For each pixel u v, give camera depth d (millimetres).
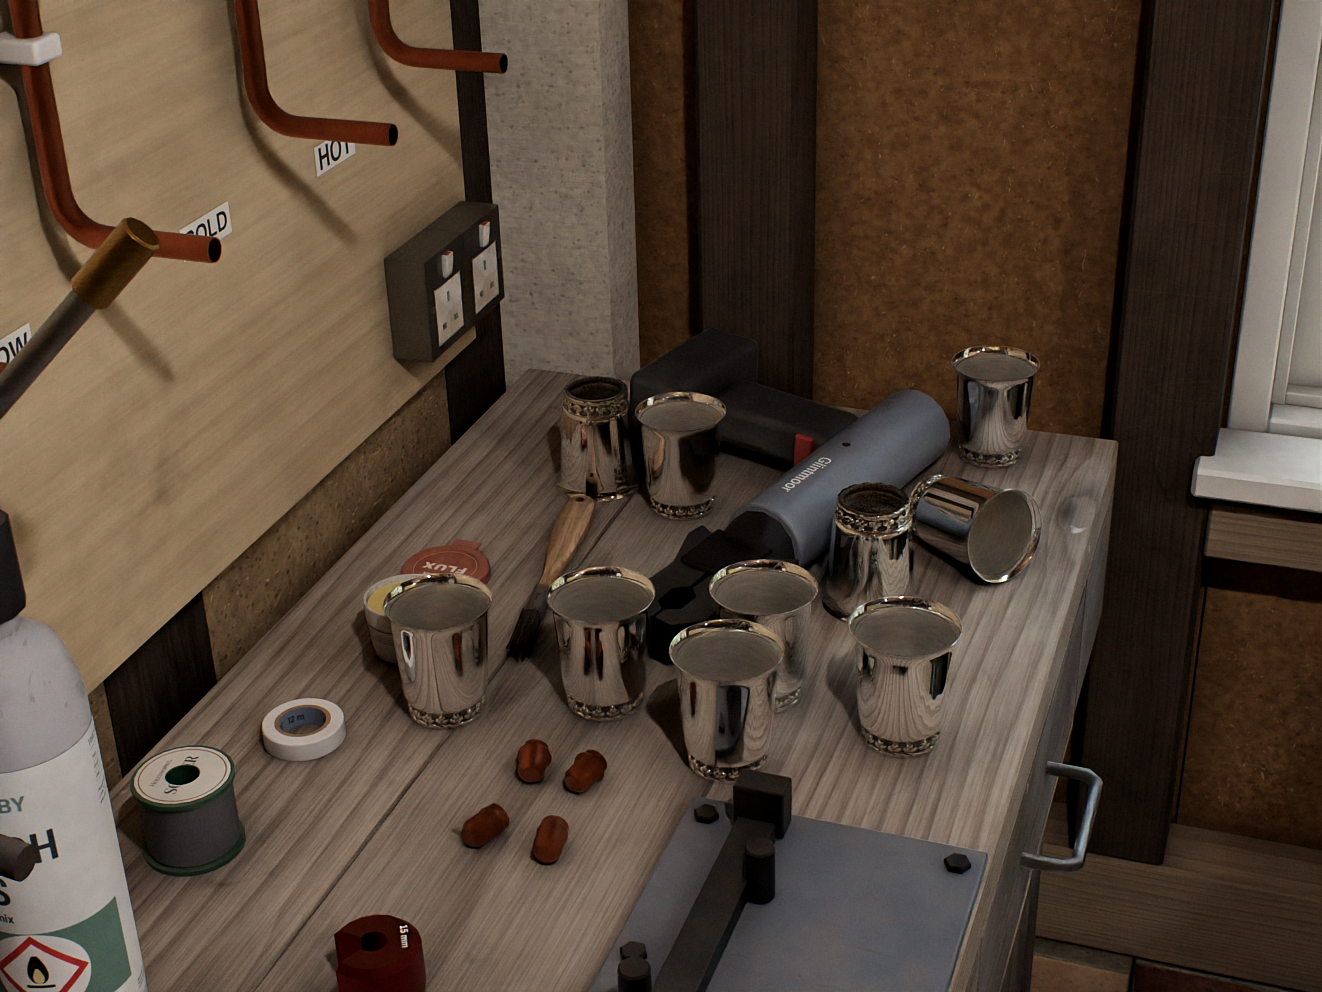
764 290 1685
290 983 1039
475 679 1239
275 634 1362
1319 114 1550
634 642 1226
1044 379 1714
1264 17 1436
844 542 1335
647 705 1269
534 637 1341
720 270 1690
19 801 891
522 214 1736
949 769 1196
